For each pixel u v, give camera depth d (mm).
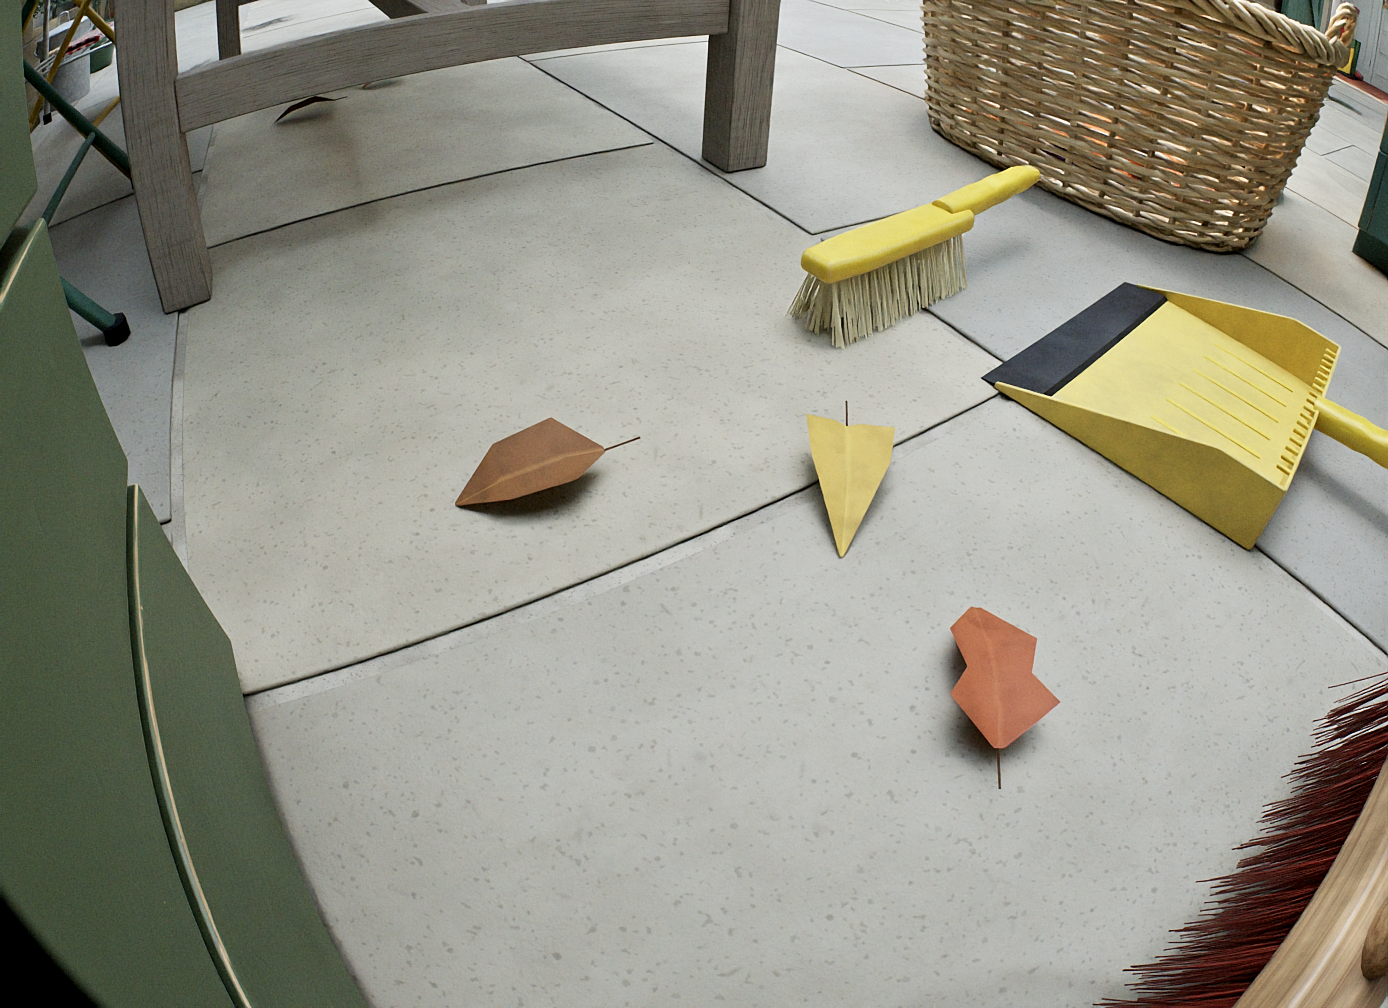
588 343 492
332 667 268
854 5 1863
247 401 404
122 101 372
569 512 368
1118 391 482
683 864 221
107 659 110
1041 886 209
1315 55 538
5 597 68
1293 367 517
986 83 803
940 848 229
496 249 592
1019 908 202
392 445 392
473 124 858
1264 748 248
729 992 174
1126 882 204
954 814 242
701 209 679
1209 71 597
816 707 286
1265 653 297
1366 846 107
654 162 771
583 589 332
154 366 417
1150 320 569
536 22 574
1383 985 54
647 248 609
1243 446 435
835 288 514
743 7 666
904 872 220
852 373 487
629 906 203
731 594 335
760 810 244
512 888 201
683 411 443
